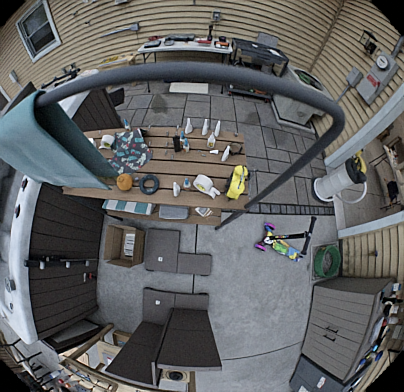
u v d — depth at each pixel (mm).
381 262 610
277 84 119
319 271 1134
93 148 294
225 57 1431
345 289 733
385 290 347
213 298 1142
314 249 1292
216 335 1009
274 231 1361
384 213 1481
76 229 898
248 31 1309
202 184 548
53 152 209
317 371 434
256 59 1667
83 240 981
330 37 824
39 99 111
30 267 416
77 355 379
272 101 1970
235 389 696
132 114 1800
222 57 1741
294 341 927
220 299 1140
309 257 1270
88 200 1059
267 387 659
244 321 1061
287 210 1439
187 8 1032
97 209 921
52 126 201
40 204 556
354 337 349
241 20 1151
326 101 118
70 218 835
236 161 670
